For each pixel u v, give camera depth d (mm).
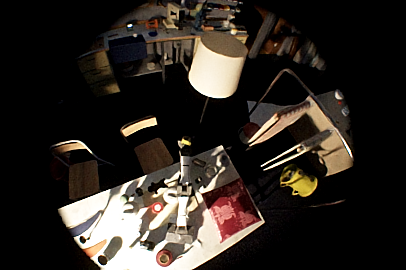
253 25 3931
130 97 2346
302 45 3613
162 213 1013
